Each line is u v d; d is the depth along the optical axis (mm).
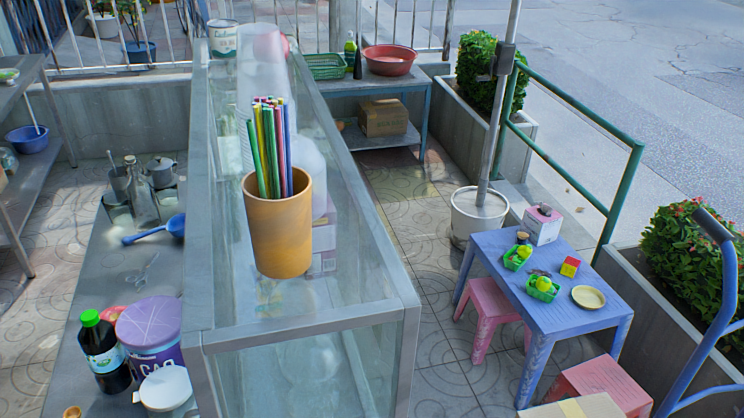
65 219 2846
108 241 1397
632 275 1999
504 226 2939
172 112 3382
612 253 2102
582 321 1784
